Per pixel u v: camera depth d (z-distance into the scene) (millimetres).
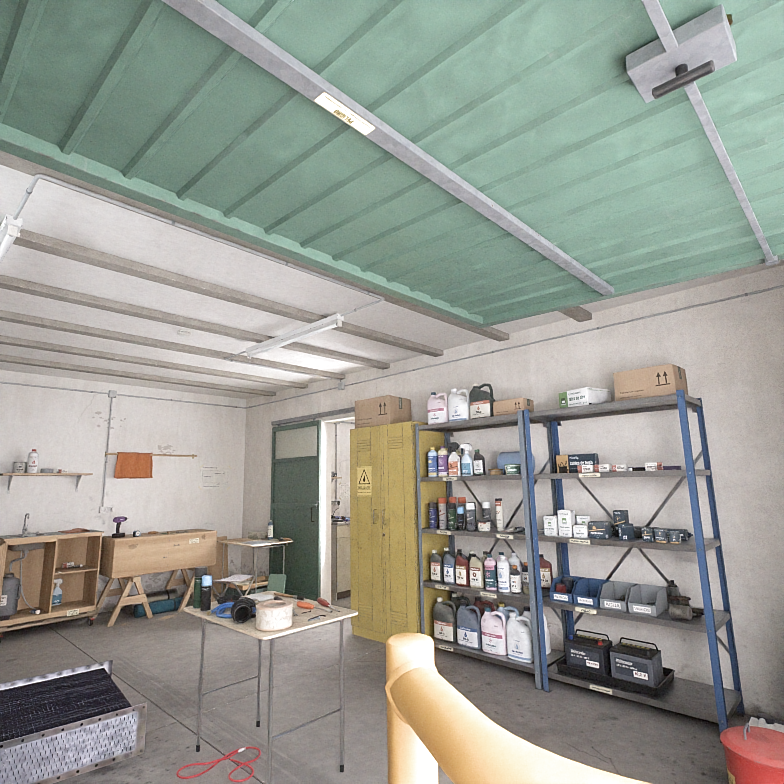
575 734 2611
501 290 1939
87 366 4967
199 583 2606
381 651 3961
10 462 5011
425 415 4701
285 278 2963
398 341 4191
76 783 2265
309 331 3696
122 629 4728
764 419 2896
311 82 869
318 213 1376
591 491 3539
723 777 2212
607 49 837
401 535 4142
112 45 834
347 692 3195
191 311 3487
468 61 863
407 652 779
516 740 542
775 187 1239
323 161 1144
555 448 3749
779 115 989
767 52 841
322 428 5789
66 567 5053
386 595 4179
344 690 3227
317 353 4480
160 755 2488
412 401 4837
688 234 1486
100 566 5217
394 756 761
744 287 3042
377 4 758
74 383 5522
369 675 3471
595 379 3614
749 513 2892
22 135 1048
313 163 1152
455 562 3807
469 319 2214
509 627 3434
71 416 5455
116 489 5677
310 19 784
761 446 2890
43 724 2419
